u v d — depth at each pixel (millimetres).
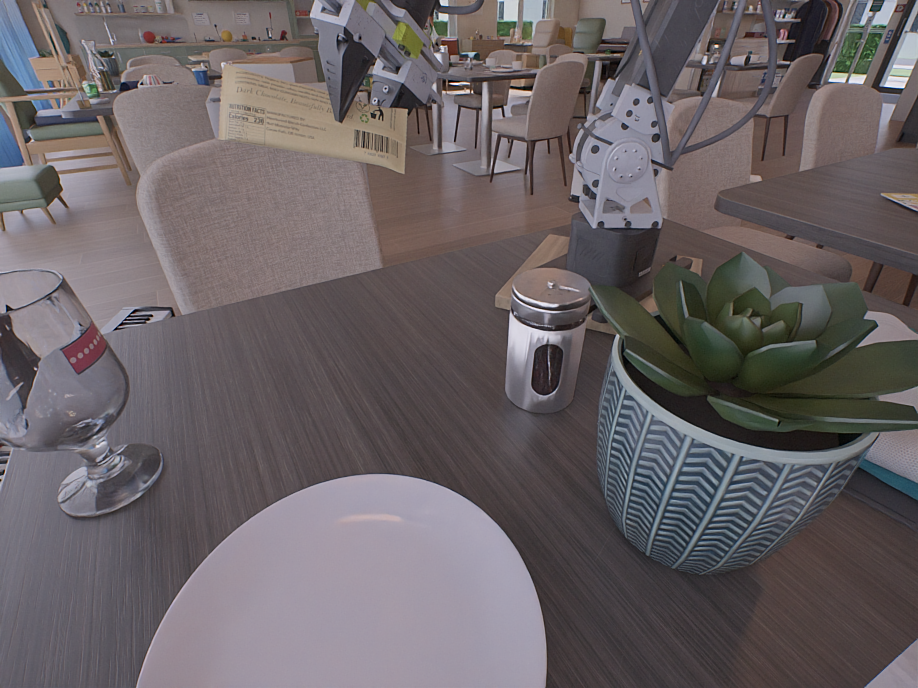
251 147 914
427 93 462
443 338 500
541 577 282
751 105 4208
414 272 635
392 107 444
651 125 451
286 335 506
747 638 252
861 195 921
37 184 2826
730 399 239
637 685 235
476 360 467
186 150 858
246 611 259
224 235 914
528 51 11230
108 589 276
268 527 293
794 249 1396
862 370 228
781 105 4085
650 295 541
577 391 426
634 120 448
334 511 308
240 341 497
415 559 284
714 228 1554
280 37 8415
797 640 251
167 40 7572
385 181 3755
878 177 1033
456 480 343
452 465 355
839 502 325
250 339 500
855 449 201
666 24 406
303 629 251
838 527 308
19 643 251
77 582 280
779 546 245
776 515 217
